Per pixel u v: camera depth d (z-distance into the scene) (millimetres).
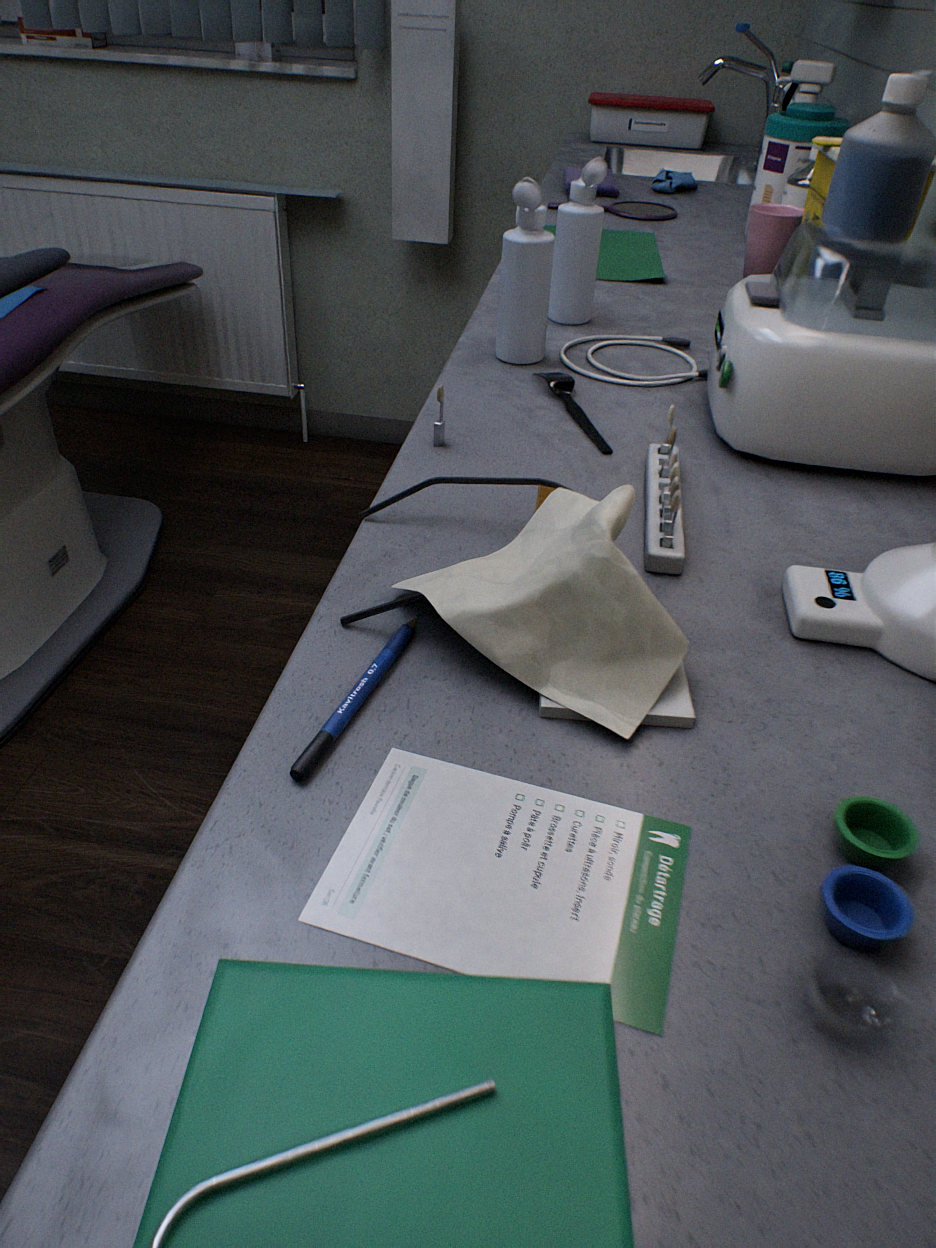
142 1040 315
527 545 554
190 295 2510
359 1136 289
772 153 1261
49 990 1272
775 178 1270
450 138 2125
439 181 2185
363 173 2332
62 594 1908
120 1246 265
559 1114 301
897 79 793
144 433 2752
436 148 2143
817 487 688
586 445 731
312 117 2274
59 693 1778
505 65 2135
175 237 2423
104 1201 274
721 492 674
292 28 2295
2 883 1413
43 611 1847
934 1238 276
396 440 2771
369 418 2742
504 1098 304
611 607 463
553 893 373
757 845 399
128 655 1883
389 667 485
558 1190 282
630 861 388
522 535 570
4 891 1401
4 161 2471
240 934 351
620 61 2091
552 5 2050
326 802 408
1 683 1740
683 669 486
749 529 630
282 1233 269
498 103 2185
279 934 352
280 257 2401
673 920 365
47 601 1857
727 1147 295
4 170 2389
